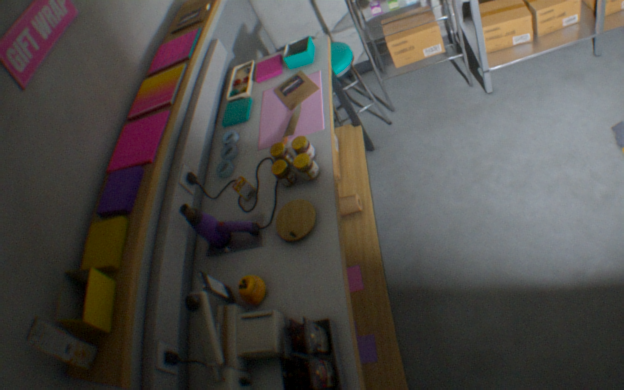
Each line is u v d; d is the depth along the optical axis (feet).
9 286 1.231
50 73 2.344
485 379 4.516
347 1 6.800
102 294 1.717
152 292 2.667
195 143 4.296
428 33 8.029
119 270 1.980
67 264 1.899
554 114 7.858
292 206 3.897
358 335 4.578
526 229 6.206
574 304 5.088
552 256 5.752
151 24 4.202
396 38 7.925
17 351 0.992
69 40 2.671
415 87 9.253
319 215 3.846
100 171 2.700
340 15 8.839
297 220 3.758
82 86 2.749
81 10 2.907
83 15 2.931
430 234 6.489
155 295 2.643
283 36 8.787
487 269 5.827
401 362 4.241
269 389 2.506
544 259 5.746
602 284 5.204
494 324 5.131
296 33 8.831
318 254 3.509
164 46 4.161
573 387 4.153
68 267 1.896
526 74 8.843
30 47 2.118
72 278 1.758
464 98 8.692
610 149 6.957
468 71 8.585
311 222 3.717
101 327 1.551
